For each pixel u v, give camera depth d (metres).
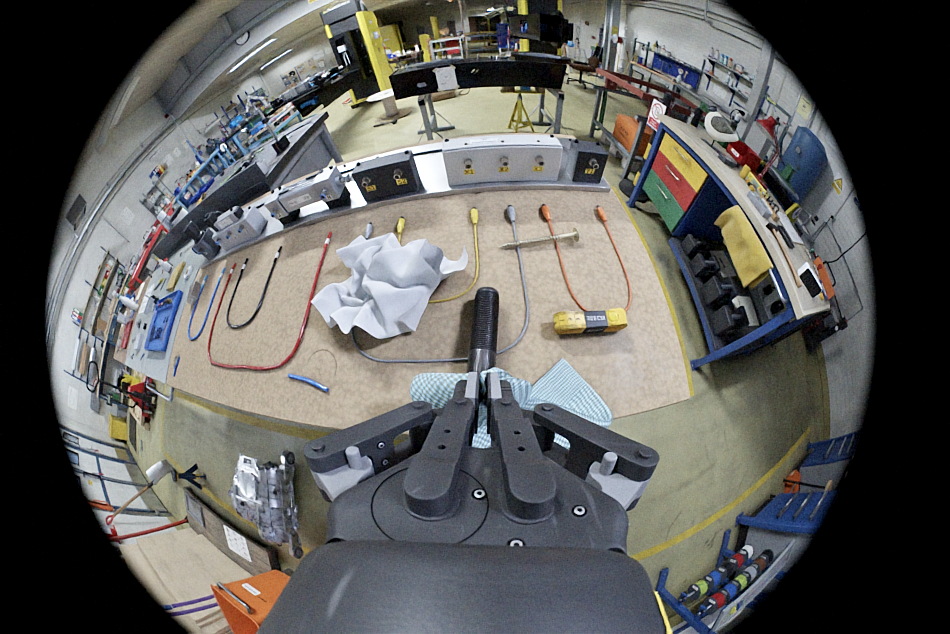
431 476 0.055
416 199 0.418
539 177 0.384
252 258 0.441
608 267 0.319
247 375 0.319
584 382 0.258
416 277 0.276
